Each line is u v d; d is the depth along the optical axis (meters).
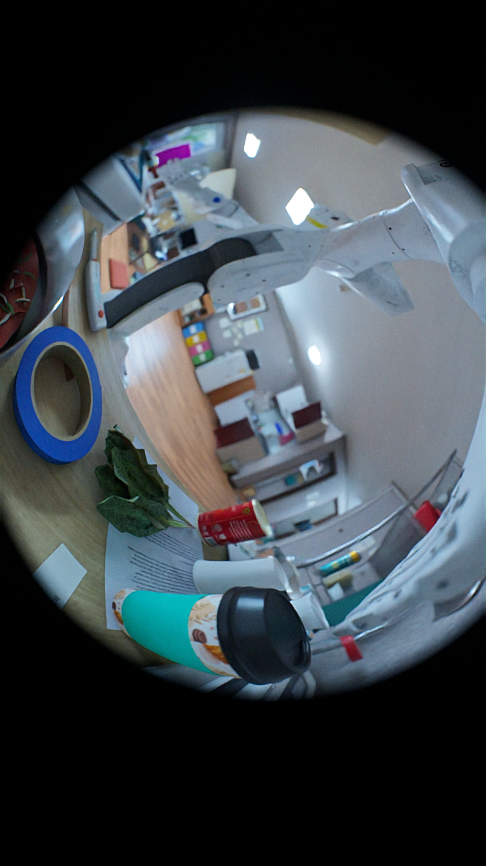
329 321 2.500
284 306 3.985
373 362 1.931
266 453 3.679
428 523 0.396
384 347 1.635
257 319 4.309
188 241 2.756
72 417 0.081
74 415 0.085
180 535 0.182
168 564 0.116
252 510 0.253
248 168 0.996
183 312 3.451
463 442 0.832
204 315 3.592
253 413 4.476
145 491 0.147
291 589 0.252
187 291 0.352
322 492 4.056
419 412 1.404
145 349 1.682
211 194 0.204
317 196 0.926
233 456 3.458
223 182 1.065
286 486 4.064
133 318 0.320
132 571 0.061
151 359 1.811
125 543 0.081
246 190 1.857
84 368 0.091
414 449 1.583
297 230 0.340
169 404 2.043
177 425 2.083
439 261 0.071
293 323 3.939
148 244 1.099
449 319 0.699
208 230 2.907
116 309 0.288
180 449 1.910
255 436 3.418
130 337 1.341
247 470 3.398
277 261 0.333
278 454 3.579
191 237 2.719
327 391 3.656
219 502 2.319
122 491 0.118
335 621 0.137
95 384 0.107
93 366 0.104
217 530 0.232
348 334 2.195
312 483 3.885
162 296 0.322
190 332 3.714
